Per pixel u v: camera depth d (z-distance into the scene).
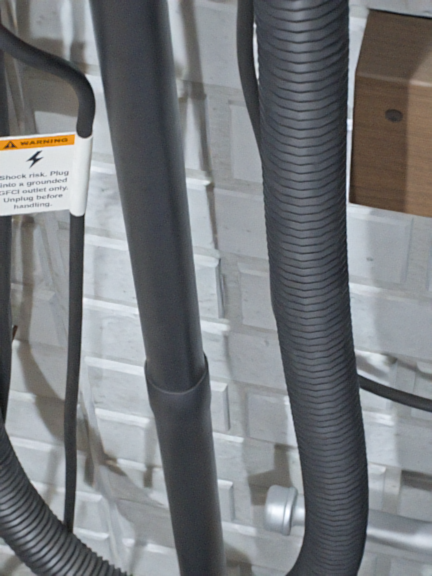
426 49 0.745
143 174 0.757
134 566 1.423
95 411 1.197
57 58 0.692
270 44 0.633
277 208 0.716
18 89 0.889
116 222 0.968
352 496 0.903
